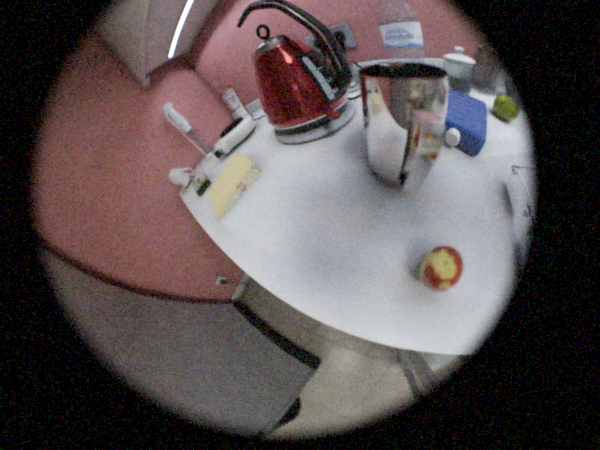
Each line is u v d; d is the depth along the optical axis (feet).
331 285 0.304
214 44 1.087
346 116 0.659
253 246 0.532
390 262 0.252
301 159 0.704
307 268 0.374
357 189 0.442
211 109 2.146
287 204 0.576
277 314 2.329
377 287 0.232
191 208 1.172
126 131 1.002
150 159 1.439
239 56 1.267
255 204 0.683
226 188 0.819
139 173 1.309
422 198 0.278
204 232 2.345
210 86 1.946
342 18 0.496
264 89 0.614
